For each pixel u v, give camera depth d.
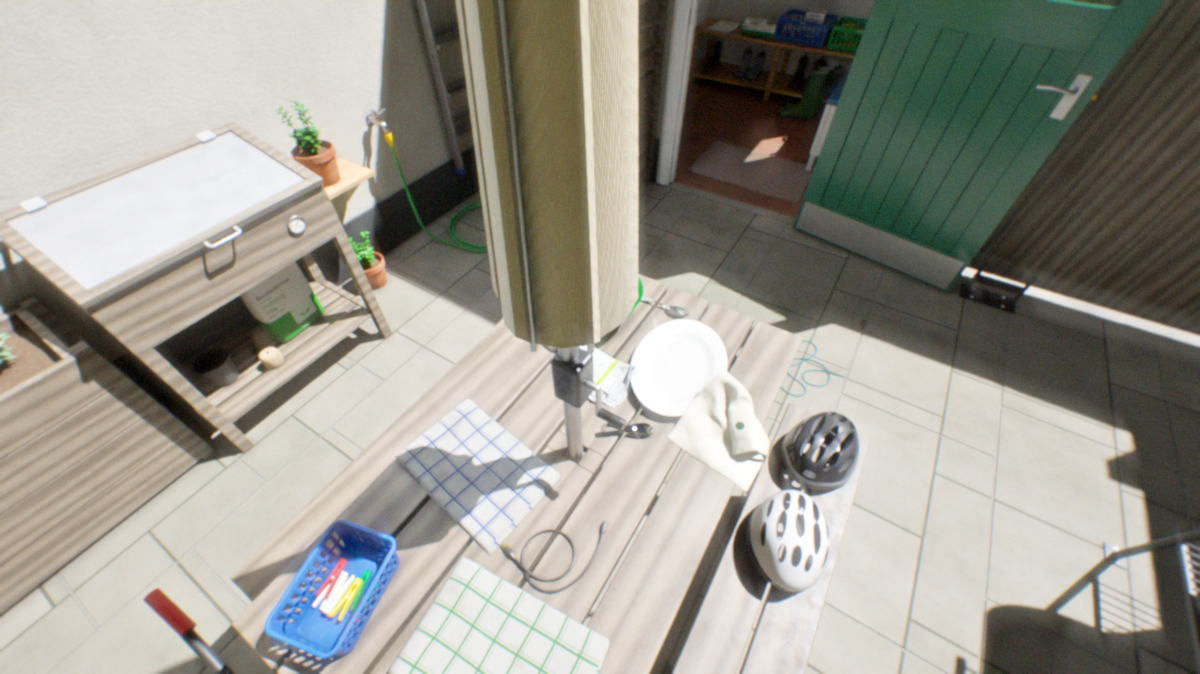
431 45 2.479
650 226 3.007
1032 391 2.117
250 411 2.114
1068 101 1.847
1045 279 2.459
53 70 1.492
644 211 3.121
